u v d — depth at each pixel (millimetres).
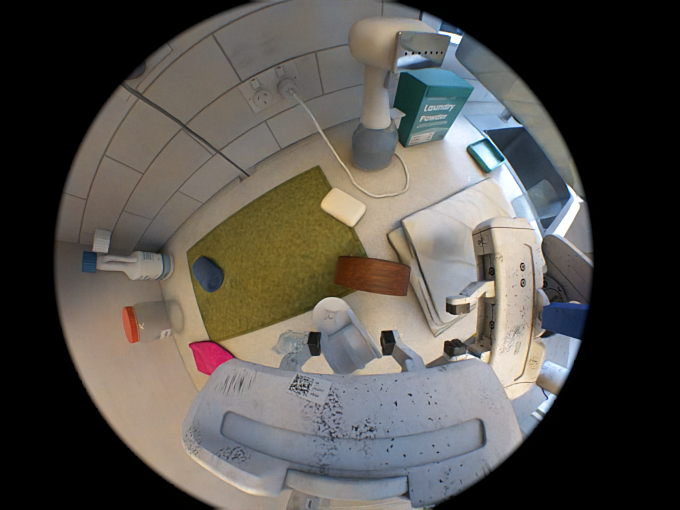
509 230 77
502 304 76
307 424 52
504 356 68
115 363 146
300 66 153
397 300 271
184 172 253
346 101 260
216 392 64
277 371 84
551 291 62
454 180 264
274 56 120
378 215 291
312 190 315
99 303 163
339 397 65
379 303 276
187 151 213
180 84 91
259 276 319
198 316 351
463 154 261
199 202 367
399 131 269
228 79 129
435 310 240
